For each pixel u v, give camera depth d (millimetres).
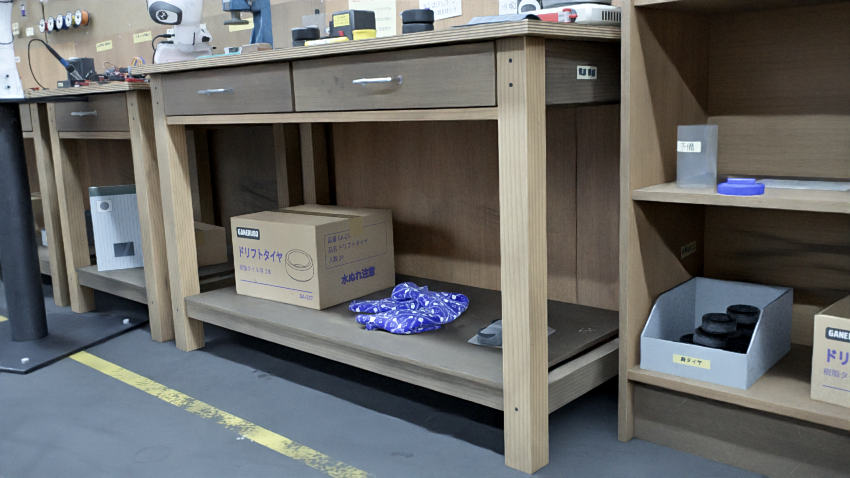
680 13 1519
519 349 1374
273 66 1720
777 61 1548
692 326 1684
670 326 1589
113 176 3587
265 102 1760
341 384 1891
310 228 1947
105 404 1821
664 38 1478
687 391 1413
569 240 1955
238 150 2875
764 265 1628
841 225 1516
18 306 2290
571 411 1677
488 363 1530
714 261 1700
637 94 1419
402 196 2332
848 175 1493
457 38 1315
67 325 2467
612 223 1865
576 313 1855
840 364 1277
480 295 2060
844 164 1495
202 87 1924
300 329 1815
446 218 2226
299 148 2630
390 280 2184
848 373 1270
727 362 1385
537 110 1310
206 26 2889
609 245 1880
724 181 1516
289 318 1908
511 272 1359
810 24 1497
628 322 1476
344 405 1759
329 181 2550
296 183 2601
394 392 1826
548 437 1554
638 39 1402
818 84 1504
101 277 2504
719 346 1477
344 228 2021
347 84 1566
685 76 1562
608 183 1855
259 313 1965
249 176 2853
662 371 1470
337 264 2011
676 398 1461
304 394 1835
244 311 1990
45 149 2661
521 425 1398
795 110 1540
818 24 1488
